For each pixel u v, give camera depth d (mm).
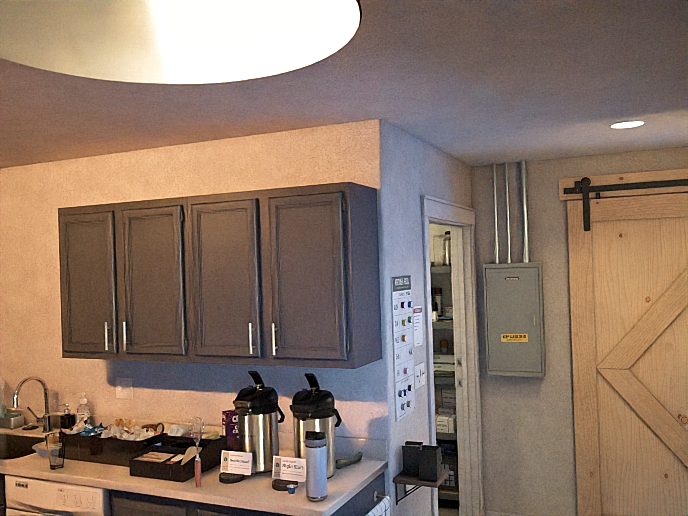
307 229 2736
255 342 2833
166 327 3043
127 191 3543
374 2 1640
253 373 2866
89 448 3048
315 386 2783
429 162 3609
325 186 2712
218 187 3299
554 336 4285
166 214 3031
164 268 3046
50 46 525
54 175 3765
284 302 2783
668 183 3971
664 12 1771
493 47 2014
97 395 3642
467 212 4287
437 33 1876
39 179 3815
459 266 4430
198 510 2599
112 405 3597
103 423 3604
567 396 4254
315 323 2723
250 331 2803
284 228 2781
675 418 3968
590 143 3751
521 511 4380
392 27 1817
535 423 4338
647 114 3035
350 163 2999
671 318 3956
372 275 2866
